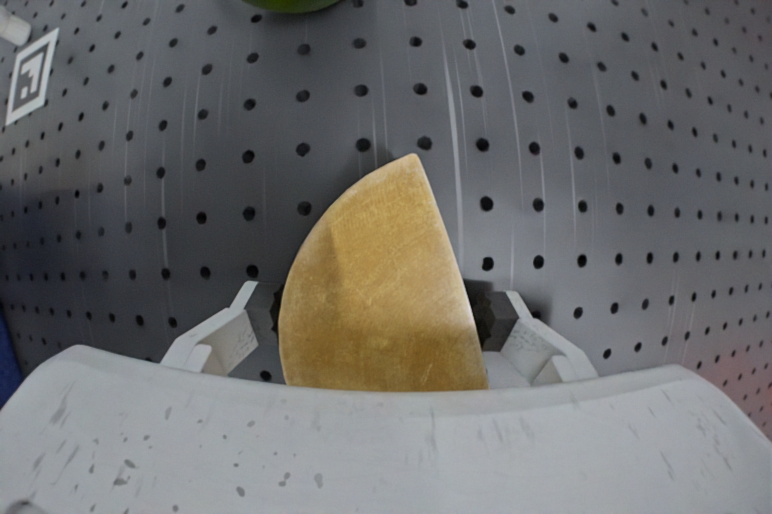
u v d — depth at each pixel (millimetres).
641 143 94
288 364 86
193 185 108
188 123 104
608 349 109
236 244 110
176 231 111
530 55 93
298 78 100
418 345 81
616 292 104
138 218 111
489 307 87
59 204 113
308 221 107
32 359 130
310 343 84
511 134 99
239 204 108
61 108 106
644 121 94
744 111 83
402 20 95
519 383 111
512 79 96
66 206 113
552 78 94
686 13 79
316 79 100
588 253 102
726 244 95
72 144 108
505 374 111
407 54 97
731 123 86
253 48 99
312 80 100
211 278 112
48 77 104
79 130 107
